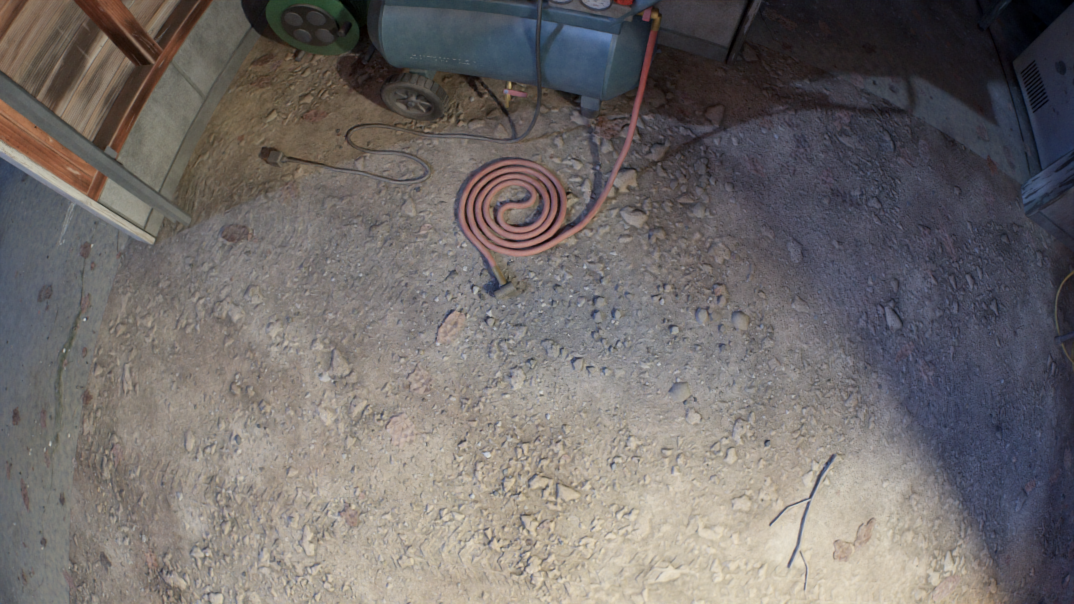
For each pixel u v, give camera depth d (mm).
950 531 892
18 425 960
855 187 1042
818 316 992
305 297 1012
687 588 898
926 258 1012
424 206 1040
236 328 1002
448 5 767
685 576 903
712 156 1056
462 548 920
